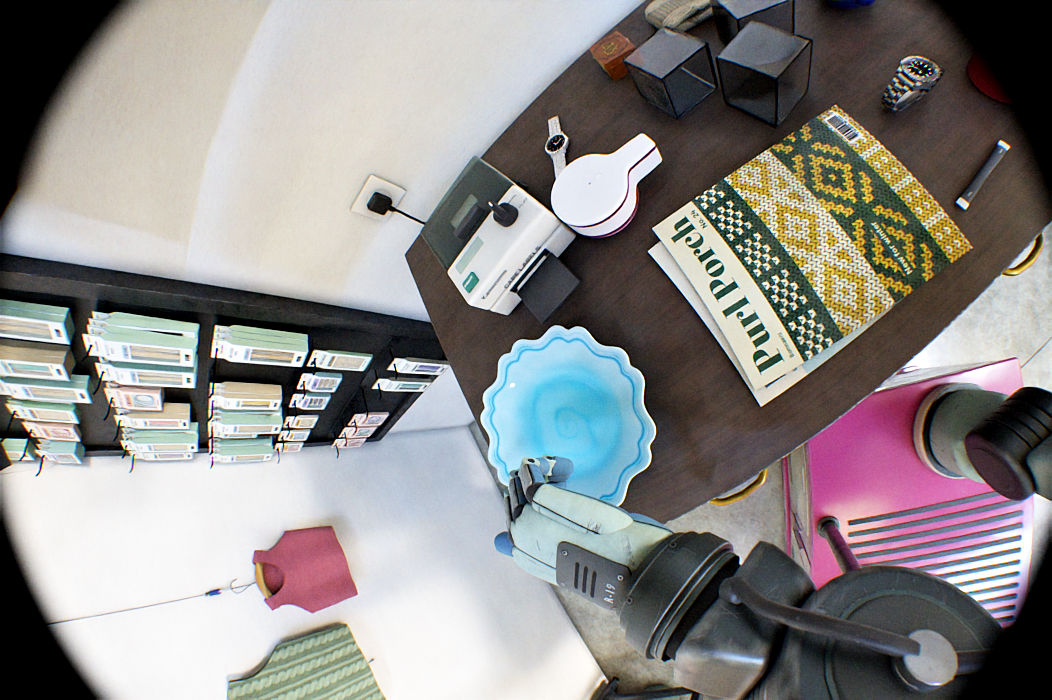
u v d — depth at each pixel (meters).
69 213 0.201
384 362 0.971
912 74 0.129
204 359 0.561
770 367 0.265
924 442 0.347
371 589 0.960
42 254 0.196
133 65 0.151
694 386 0.319
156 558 0.504
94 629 0.274
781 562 0.088
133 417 0.464
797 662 0.052
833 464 0.484
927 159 0.160
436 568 1.206
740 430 0.287
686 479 0.315
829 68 0.207
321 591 0.784
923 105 0.150
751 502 1.047
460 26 0.343
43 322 0.215
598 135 0.396
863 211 0.204
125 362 0.379
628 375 0.326
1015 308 0.448
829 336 0.231
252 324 0.583
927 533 0.333
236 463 0.876
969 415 0.263
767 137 0.266
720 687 0.078
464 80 0.430
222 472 0.817
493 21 0.353
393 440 1.493
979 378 0.300
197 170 0.311
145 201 0.283
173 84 0.202
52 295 0.229
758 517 1.021
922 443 0.351
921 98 0.150
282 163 0.394
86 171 0.189
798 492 0.650
